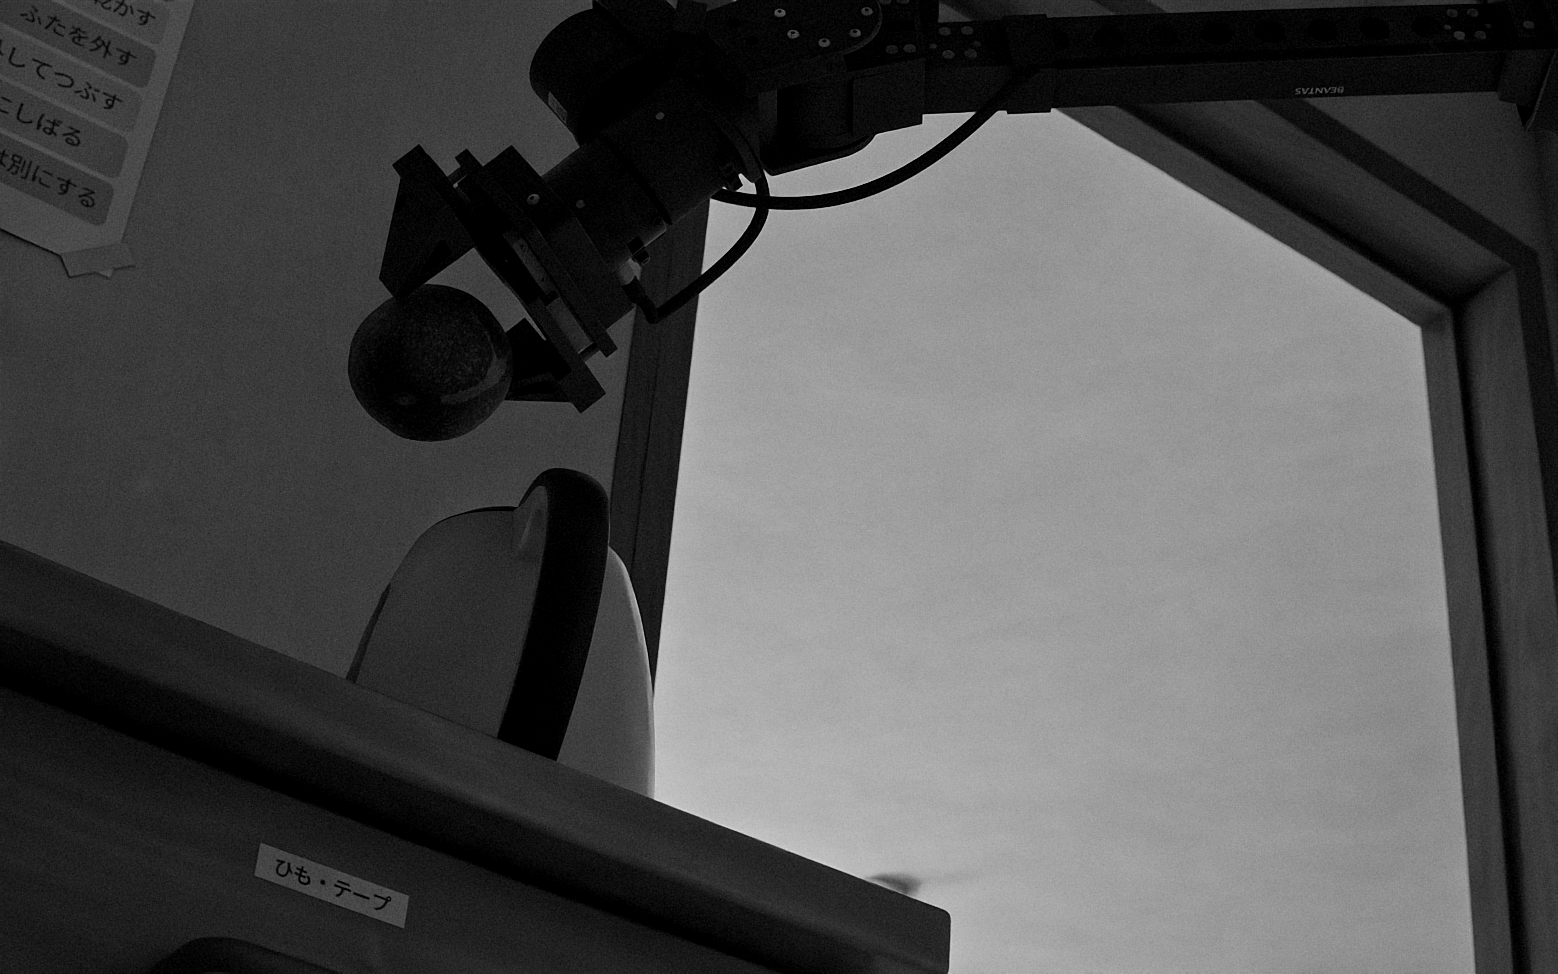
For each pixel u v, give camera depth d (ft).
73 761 2.730
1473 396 8.169
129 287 4.878
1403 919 15.567
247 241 5.107
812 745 14.146
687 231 5.896
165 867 2.742
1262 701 13.435
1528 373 7.987
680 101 3.857
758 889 3.099
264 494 4.862
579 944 3.033
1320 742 13.765
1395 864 14.941
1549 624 7.476
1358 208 8.062
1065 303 10.779
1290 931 15.794
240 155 5.193
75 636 2.681
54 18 5.044
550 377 3.977
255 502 4.840
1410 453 11.497
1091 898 15.552
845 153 4.062
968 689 13.522
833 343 11.118
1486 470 7.980
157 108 5.108
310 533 4.888
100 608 2.715
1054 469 11.795
